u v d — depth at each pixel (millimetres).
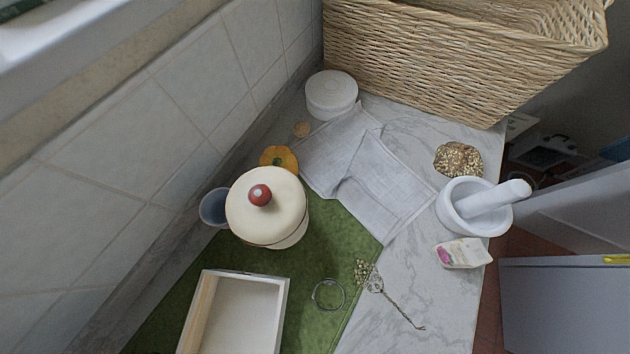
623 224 928
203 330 371
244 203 305
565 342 804
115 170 281
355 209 460
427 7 668
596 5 392
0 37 181
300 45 569
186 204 429
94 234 292
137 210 337
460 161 481
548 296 905
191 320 331
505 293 1107
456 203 429
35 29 185
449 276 408
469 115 535
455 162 486
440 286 401
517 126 1291
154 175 337
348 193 471
